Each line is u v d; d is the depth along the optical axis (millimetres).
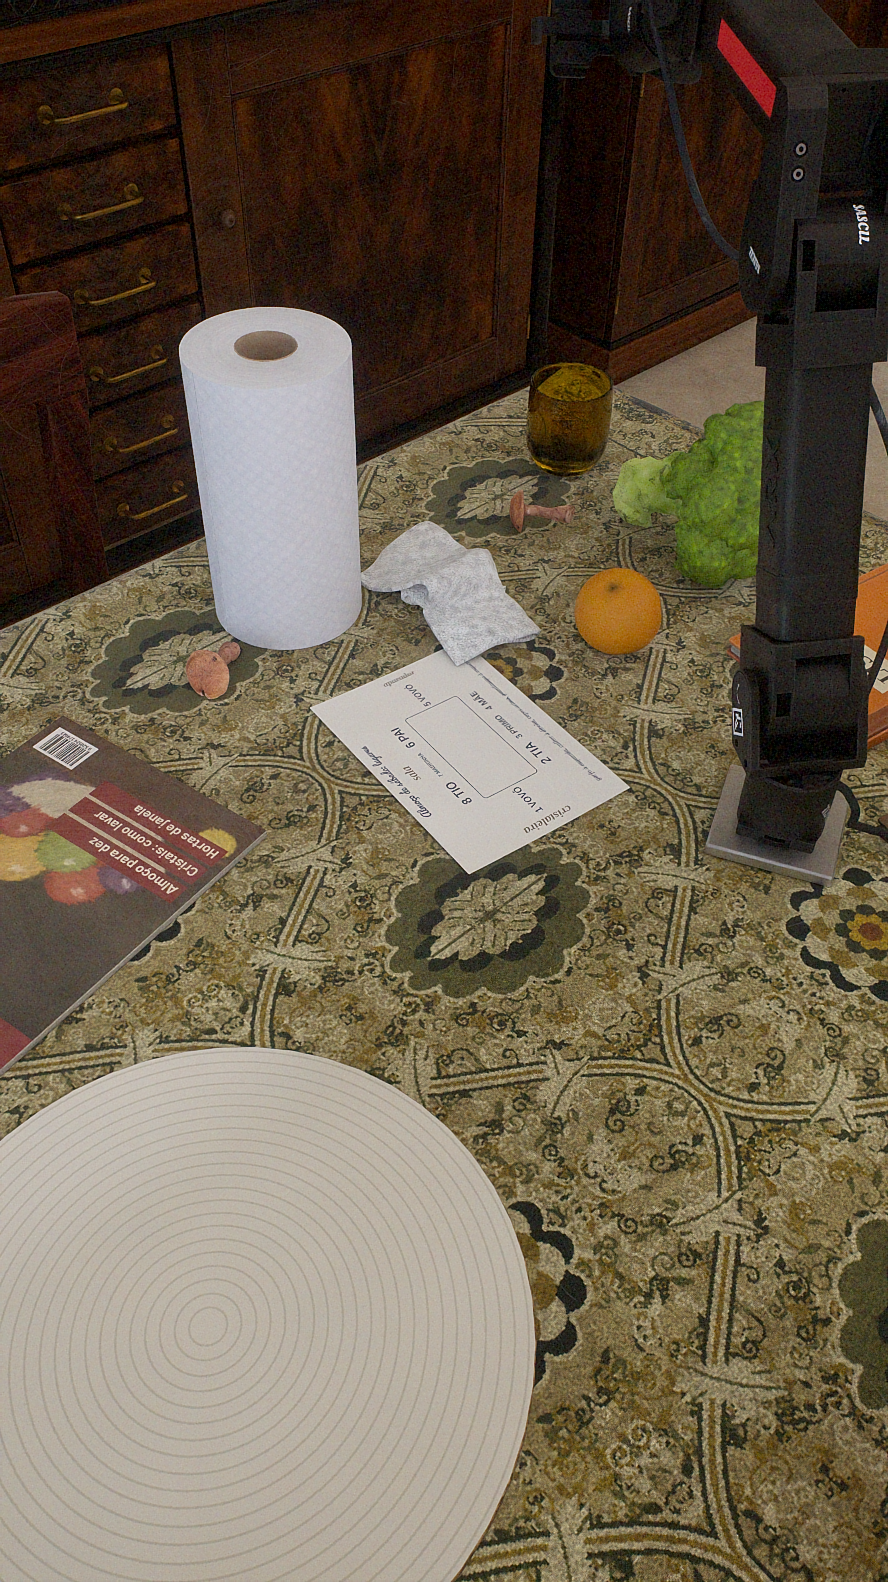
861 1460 640
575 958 849
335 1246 706
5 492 2020
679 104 2589
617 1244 713
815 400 774
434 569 1087
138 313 2034
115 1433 640
